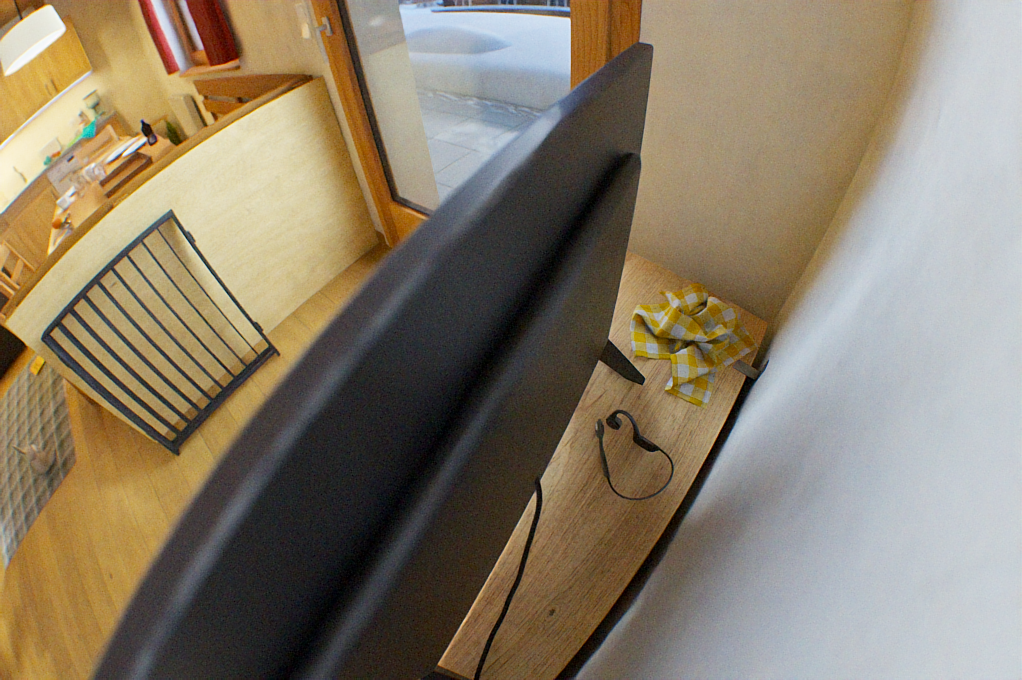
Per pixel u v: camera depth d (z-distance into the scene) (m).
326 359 0.125
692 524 0.464
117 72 2.346
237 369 1.530
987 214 0.094
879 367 0.183
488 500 0.269
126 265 0.978
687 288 0.735
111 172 1.329
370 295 0.139
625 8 0.522
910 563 0.080
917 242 0.178
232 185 1.170
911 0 0.208
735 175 0.639
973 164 0.109
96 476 1.261
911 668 0.050
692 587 0.298
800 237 0.624
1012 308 0.069
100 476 1.261
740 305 0.836
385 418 0.156
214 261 1.261
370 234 1.819
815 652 0.099
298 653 0.146
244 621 0.108
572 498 0.559
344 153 1.468
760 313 0.809
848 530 0.133
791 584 0.153
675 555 0.438
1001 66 0.062
